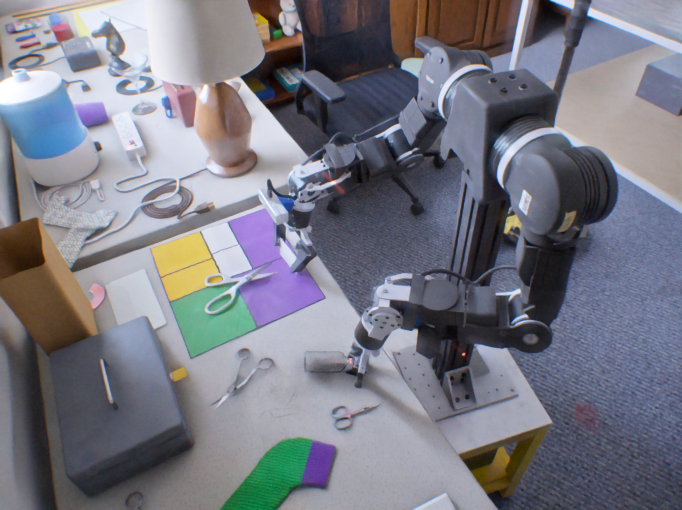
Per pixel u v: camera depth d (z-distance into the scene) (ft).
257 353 3.264
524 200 2.120
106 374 2.768
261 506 2.591
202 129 4.275
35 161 4.372
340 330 3.367
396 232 7.496
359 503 2.601
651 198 7.829
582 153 2.041
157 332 3.408
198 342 3.336
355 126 6.977
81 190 4.511
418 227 7.555
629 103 8.407
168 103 5.265
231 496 2.632
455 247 3.120
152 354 2.957
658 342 6.004
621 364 5.816
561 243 2.118
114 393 2.786
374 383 3.083
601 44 11.676
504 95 2.253
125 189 4.525
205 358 3.251
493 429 3.747
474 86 2.322
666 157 7.328
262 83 10.006
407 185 7.658
